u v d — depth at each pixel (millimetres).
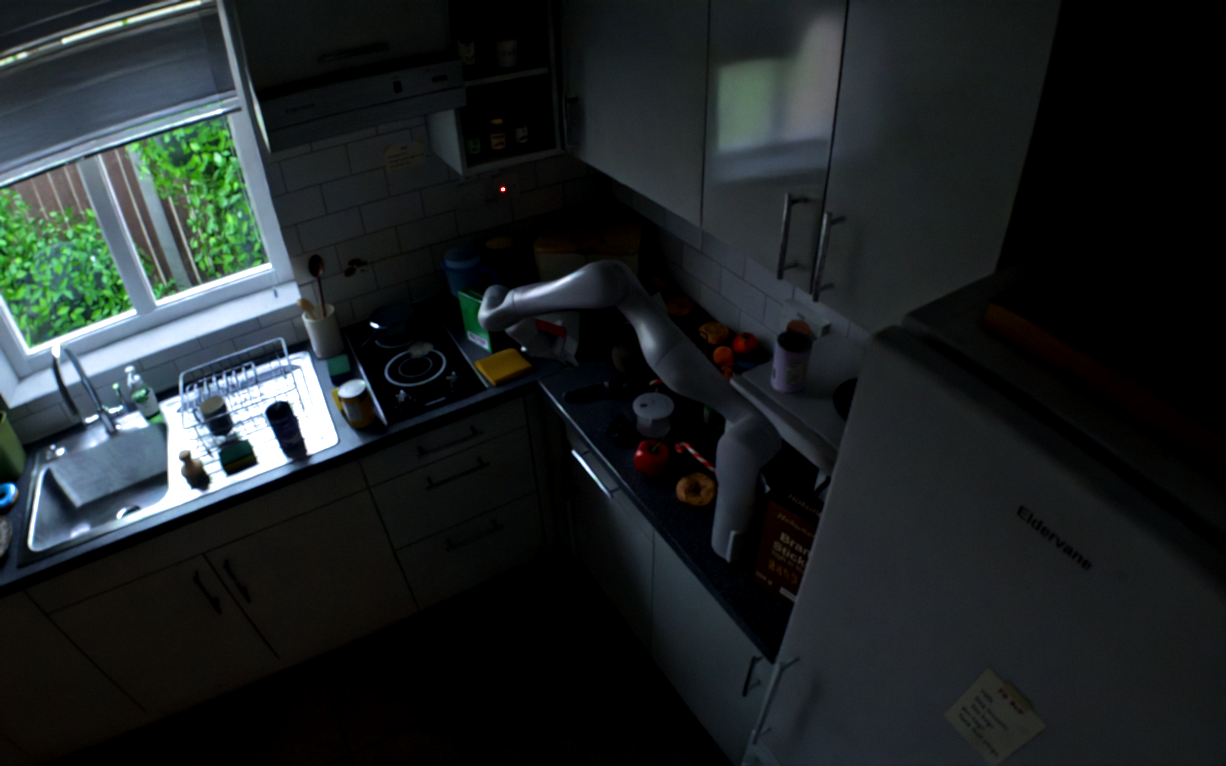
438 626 2219
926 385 629
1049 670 578
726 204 1313
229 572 1600
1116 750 517
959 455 617
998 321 658
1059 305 704
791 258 1203
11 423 1580
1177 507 474
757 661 1260
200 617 1668
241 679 1962
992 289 747
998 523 596
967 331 675
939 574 691
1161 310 699
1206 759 424
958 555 656
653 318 1263
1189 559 425
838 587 873
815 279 1105
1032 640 591
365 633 2170
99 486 1685
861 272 1062
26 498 1453
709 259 1995
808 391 1368
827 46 942
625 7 1352
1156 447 521
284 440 1611
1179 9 700
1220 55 676
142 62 1384
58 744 1575
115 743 1755
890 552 755
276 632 1857
